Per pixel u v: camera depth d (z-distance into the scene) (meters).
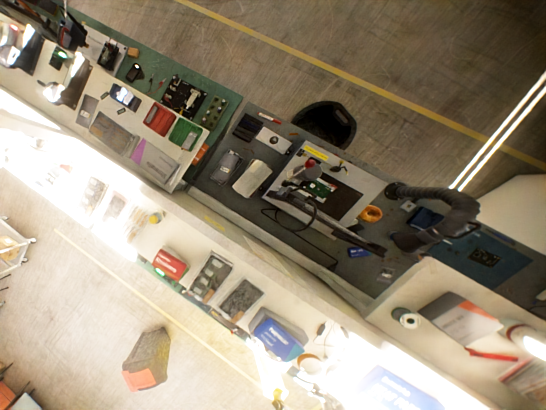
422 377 0.516
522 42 1.227
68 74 0.725
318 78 1.522
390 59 1.398
